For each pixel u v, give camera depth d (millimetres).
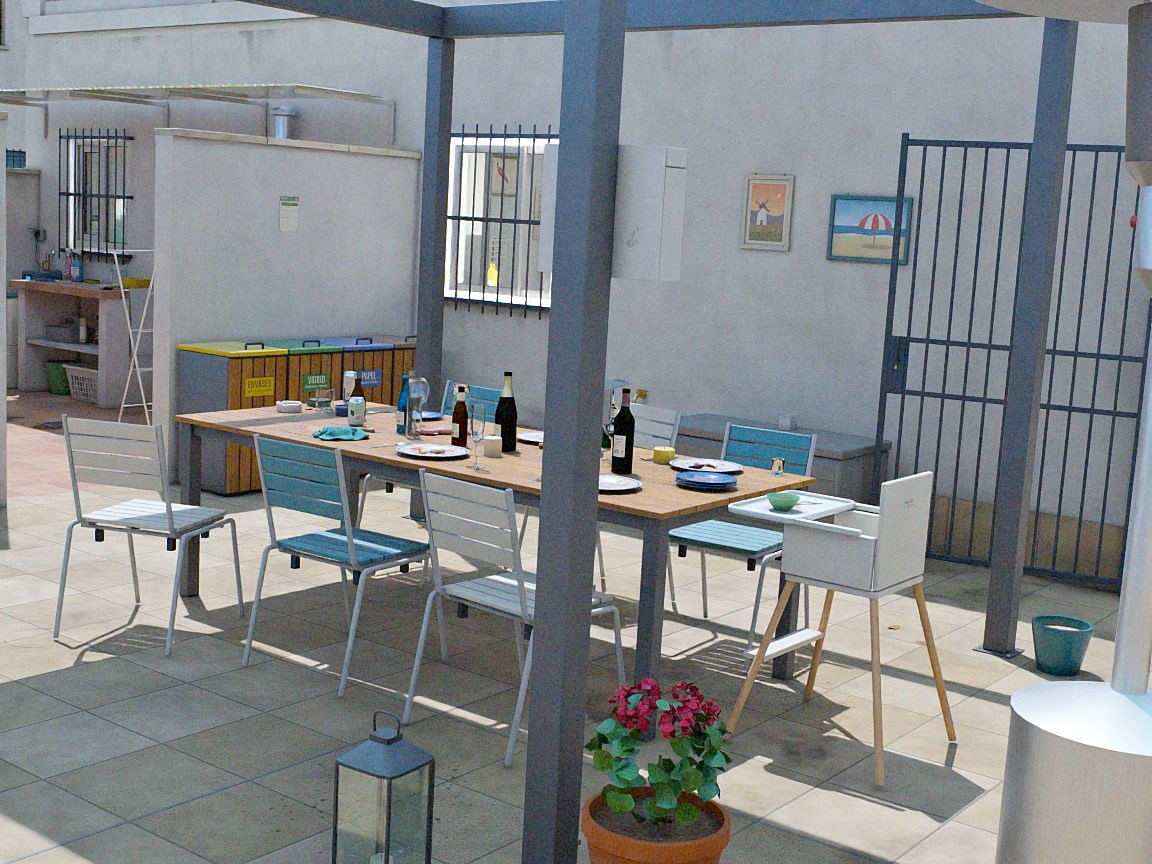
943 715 4692
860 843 3899
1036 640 5553
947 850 3883
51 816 3779
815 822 4022
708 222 8146
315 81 9977
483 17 7103
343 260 9039
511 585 4646
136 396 11151
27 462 8645
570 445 3282
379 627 5659
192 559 5923
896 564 4432
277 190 8544
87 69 11560
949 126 7238
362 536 5215
